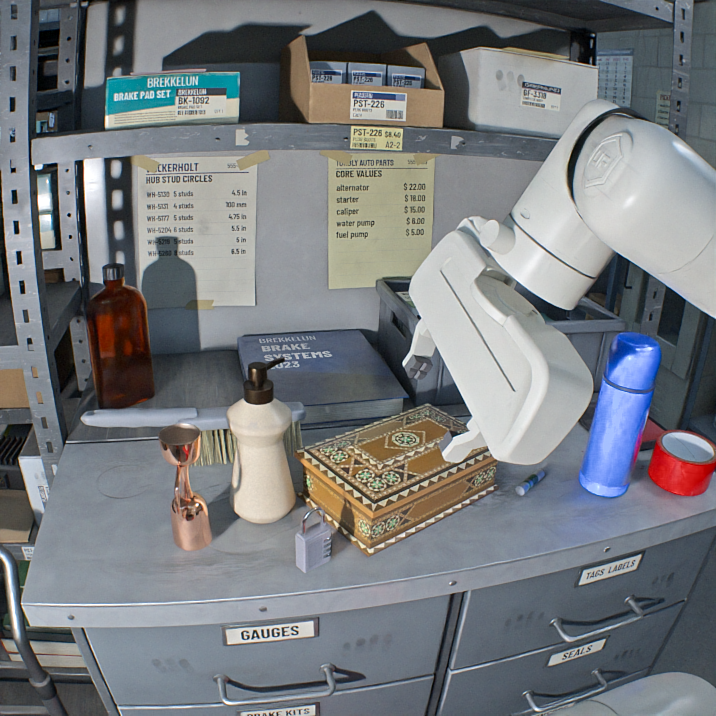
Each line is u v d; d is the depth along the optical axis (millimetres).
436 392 908
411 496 604
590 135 324
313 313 1103
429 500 642
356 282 1094
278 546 611
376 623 609
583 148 324
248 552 598
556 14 971
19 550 811
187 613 530
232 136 670
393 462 635
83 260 957
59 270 2490
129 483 692
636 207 268
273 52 905
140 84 637
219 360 1043
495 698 737
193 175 954
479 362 417
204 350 1080
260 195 997
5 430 1140
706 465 680
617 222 279
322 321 1113
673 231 274
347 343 1057
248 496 624
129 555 575
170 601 522
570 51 1009
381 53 945
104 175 917
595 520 662
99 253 965
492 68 747
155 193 950
